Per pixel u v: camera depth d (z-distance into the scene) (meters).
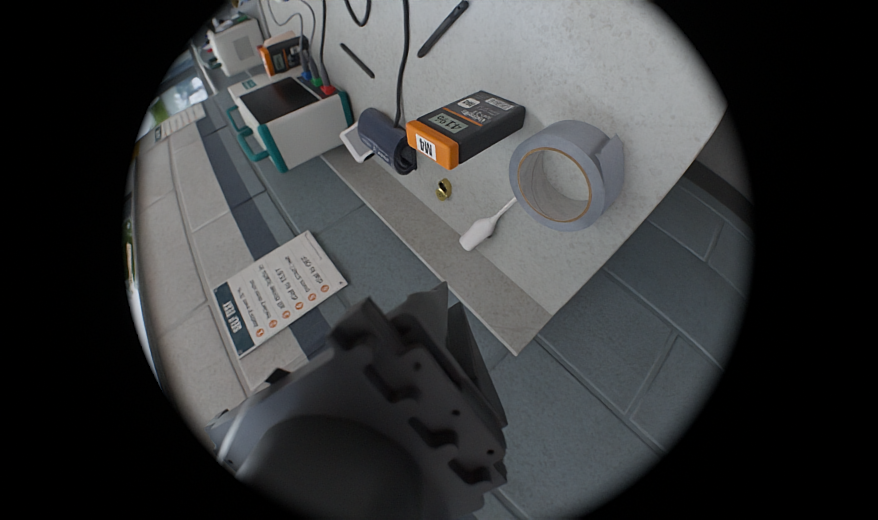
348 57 0.536
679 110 0.188
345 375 0.071
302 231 0.622
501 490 0.354
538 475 0.363
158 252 0.580
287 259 0.571
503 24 0.261
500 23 0.263
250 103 0.597
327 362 0.071
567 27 0.218
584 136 0.240
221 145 0.825
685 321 0.500
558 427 0.402
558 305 0.456
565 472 0.363
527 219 0.401
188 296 0.519
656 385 0.433
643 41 0.180
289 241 0.599
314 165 0.758
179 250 0.586
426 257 0.554
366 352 0.070
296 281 0.541
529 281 0.484
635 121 0.220
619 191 0.262
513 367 0.459
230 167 0.758
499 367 0.459
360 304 0.079
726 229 0.646
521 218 0.409
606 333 0.493
